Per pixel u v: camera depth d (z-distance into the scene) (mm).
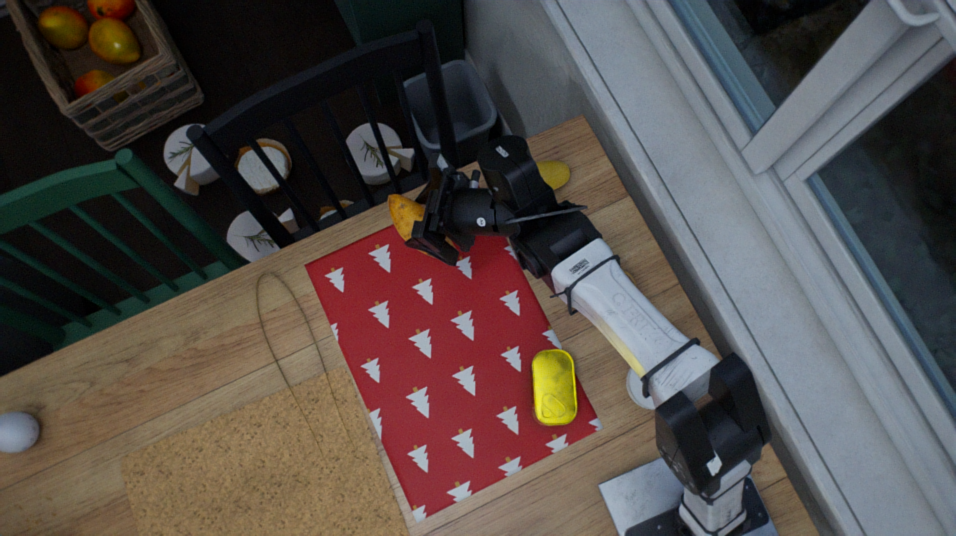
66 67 2000
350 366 1046
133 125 1891
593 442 1022
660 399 626
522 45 1441
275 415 1025
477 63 1888
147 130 1939
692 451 621
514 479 1008
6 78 1990
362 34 1633
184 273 1849
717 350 1059
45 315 1537
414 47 1066
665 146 1087
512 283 1081
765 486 1009
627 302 677
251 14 2049
